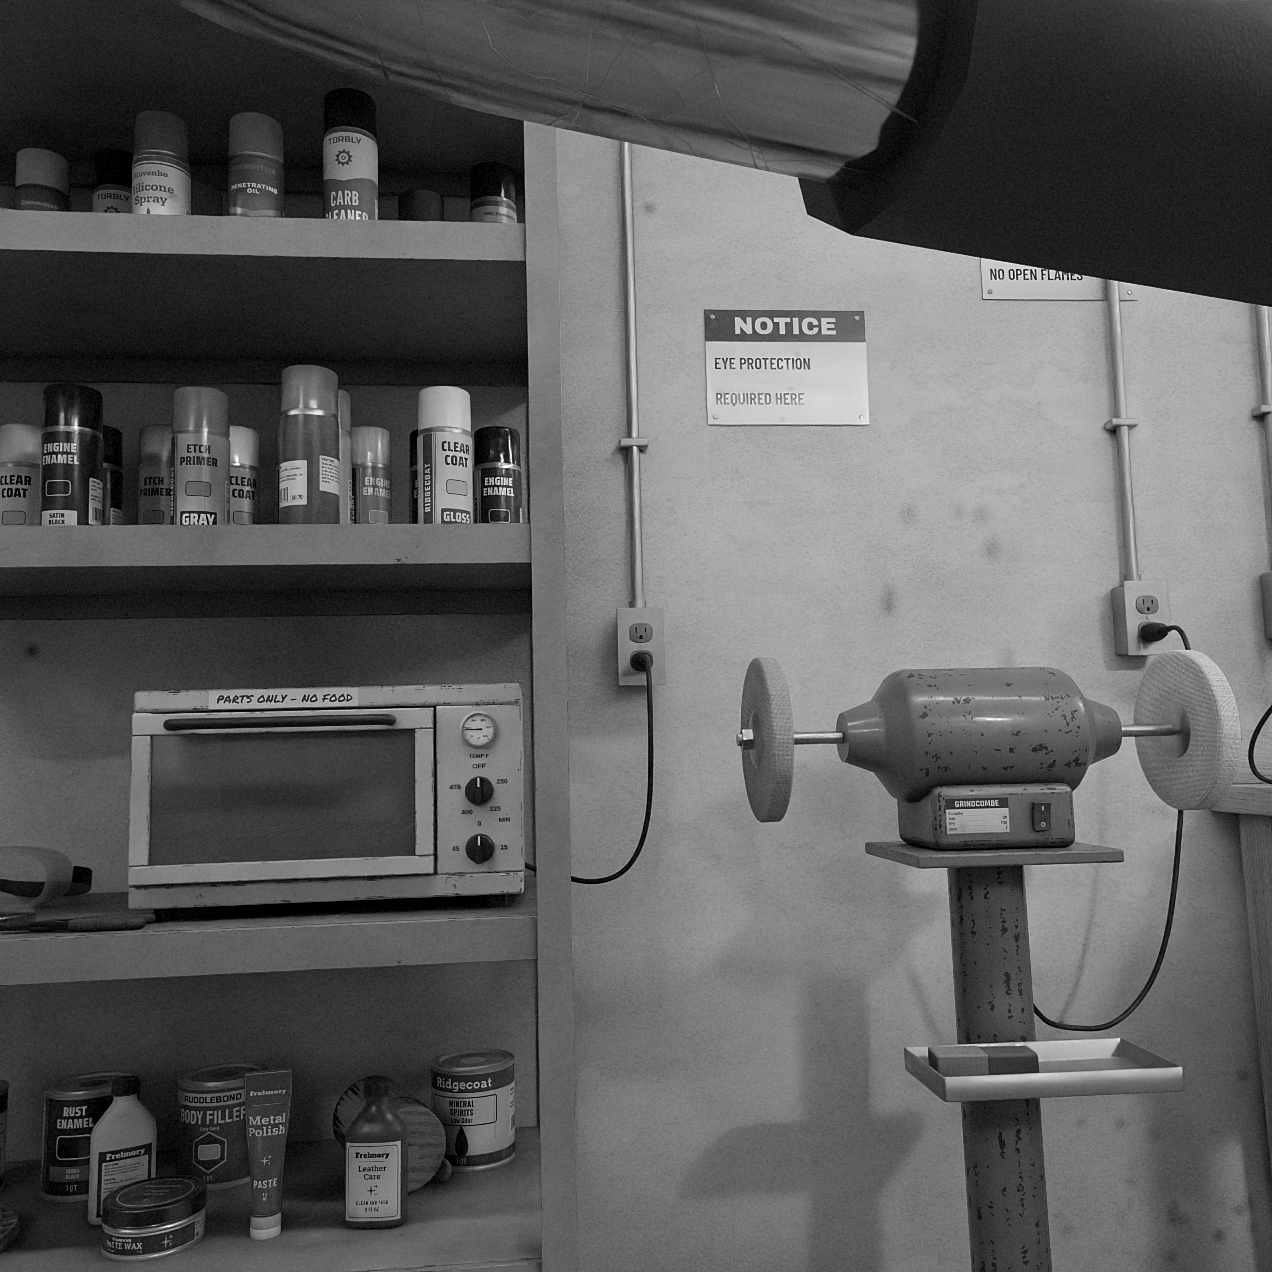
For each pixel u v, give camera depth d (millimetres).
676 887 1679
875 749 1385
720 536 1742
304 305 1489
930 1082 1247
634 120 95
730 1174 1643
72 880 1472
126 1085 1342
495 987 1640
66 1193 1393
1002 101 96
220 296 1456
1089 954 1725
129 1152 1331
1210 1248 1695
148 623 1650
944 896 1714
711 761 1704
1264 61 104
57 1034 1580
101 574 1460
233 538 1232
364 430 1572
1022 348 1820
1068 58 97
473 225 1294
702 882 1683
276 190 1435
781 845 1700
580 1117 1632
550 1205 1183
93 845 1611
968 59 93
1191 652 1438
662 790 1692
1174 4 100
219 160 1694
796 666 1731
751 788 1438
